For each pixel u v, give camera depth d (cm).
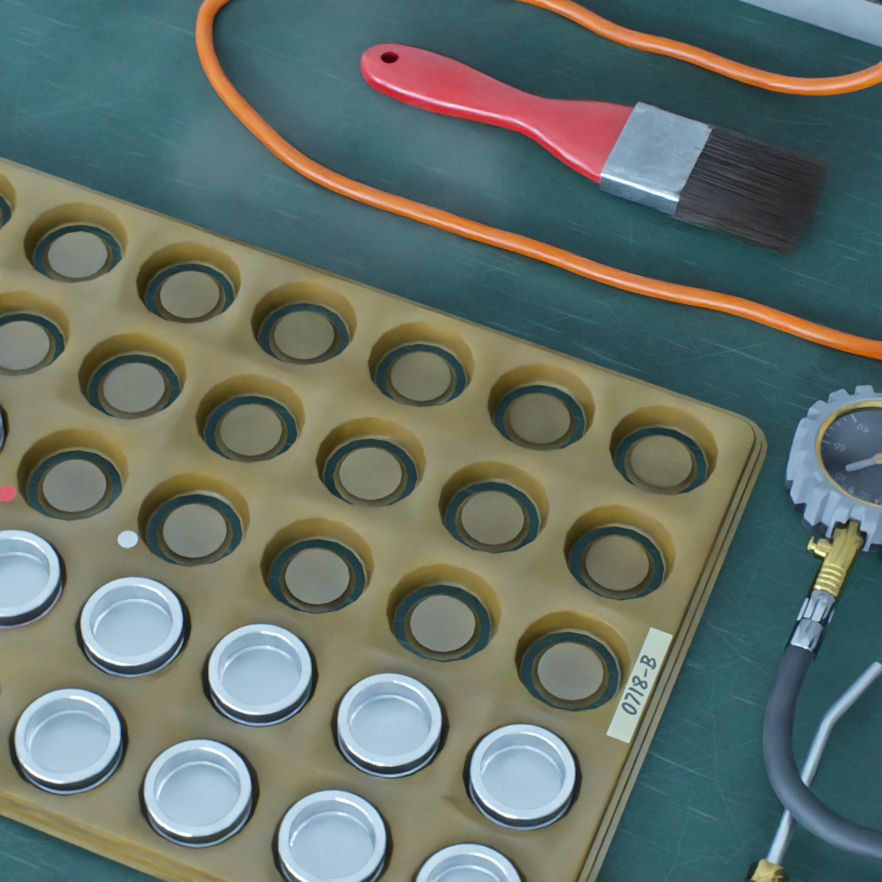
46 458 99.6
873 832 88.6
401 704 93.2
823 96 113.2
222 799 90.5
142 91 111.6
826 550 96.2
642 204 108.5
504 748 92.2
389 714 92.9
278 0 115.4
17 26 113.7
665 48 113.8
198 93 111.7
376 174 109.3
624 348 104.2
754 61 114.4
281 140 109.2
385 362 103.2
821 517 98.1
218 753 90.4
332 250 106.7
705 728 93.7
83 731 91.9
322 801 89.5
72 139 109.8
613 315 105.2
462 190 109.0
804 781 90.9
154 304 104.5
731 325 105.2
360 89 112.3
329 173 108.2
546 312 105.1
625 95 112.8
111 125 110.4
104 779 90.6
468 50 114.0
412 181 109.2
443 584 96.9
